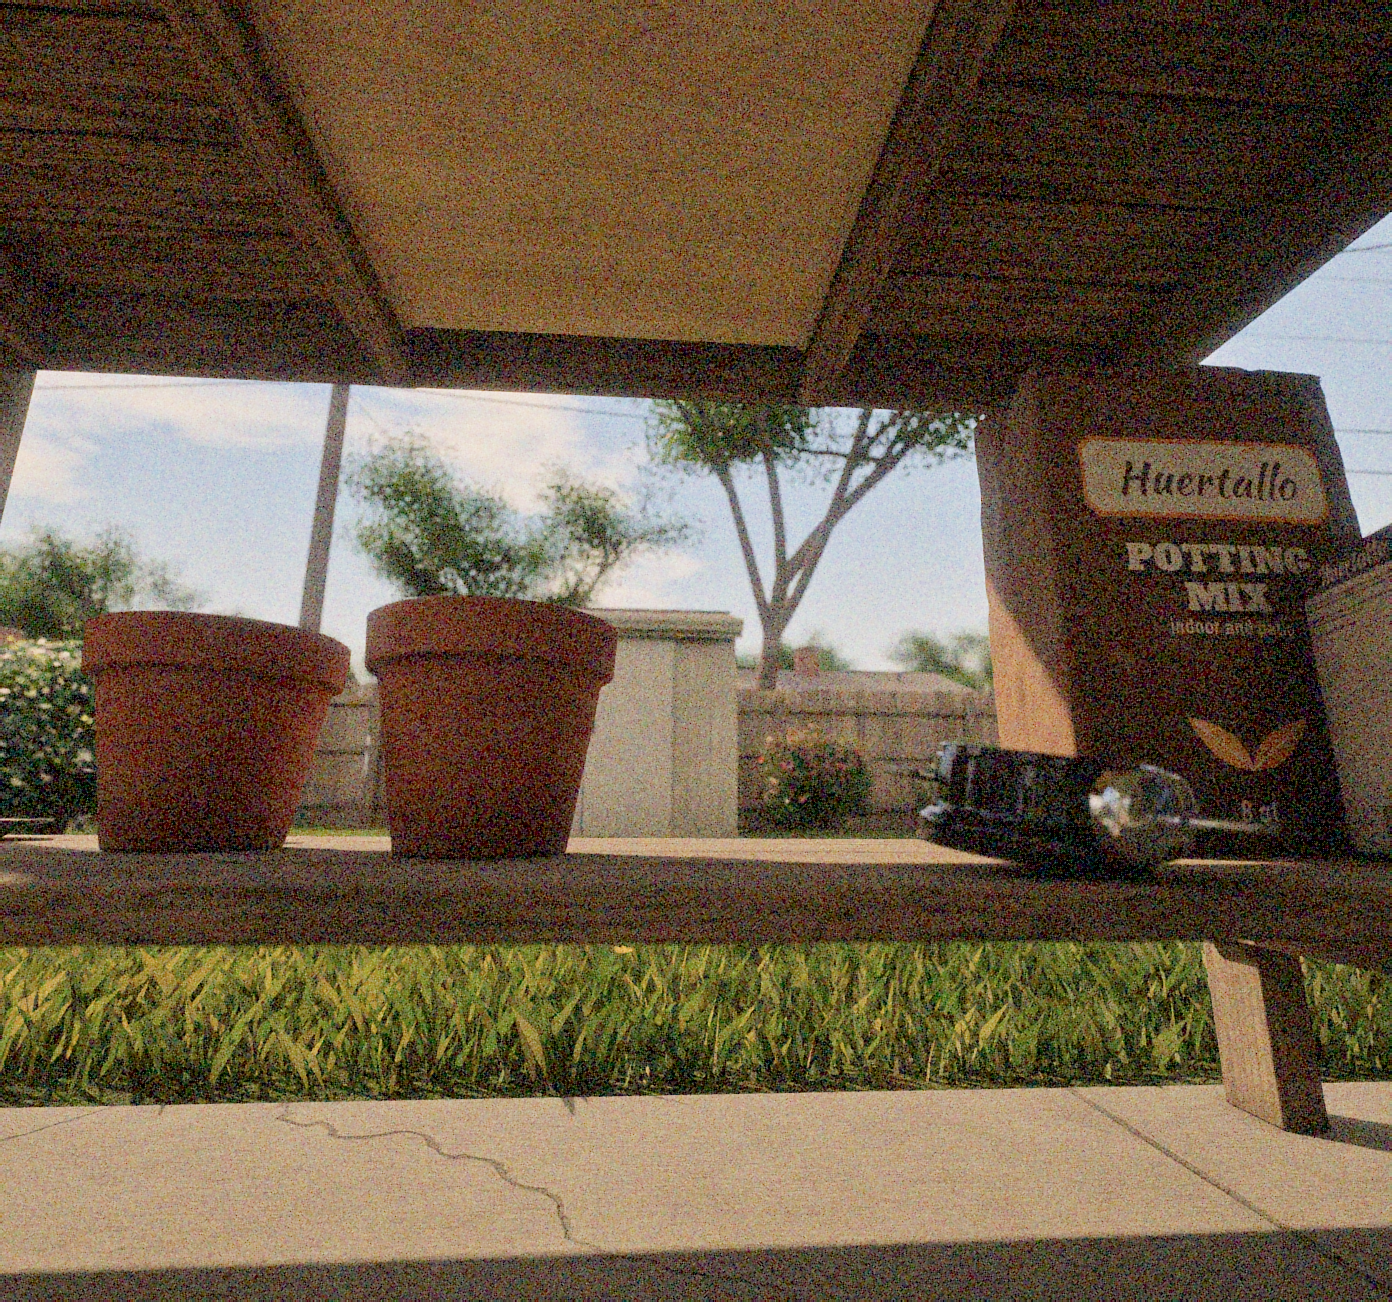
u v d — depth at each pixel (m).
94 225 0.734
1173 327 0.803
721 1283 0.449
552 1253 0.478
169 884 0.258
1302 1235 0.505
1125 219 0.714
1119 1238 0.500
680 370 0.860
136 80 0.585
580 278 0.697
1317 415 0.569
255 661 0.448
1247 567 0.523
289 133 0.523
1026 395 0.564
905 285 0.806
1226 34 0.544
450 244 0.656
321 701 0.502
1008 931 0.272
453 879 0.283
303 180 0.554
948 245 0.749
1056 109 0.603
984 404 0.879
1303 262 0.647
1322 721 0.482
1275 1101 0.680
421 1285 0.445
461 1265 0.465
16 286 0.766
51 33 0.550
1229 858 0.457
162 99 0.601
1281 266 0.668
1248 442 0.552
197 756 0.436
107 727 0.438
